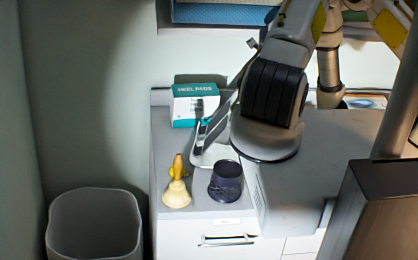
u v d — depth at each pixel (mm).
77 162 1957
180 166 1383
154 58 1727
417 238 807
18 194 1549
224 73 1802
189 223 1486
